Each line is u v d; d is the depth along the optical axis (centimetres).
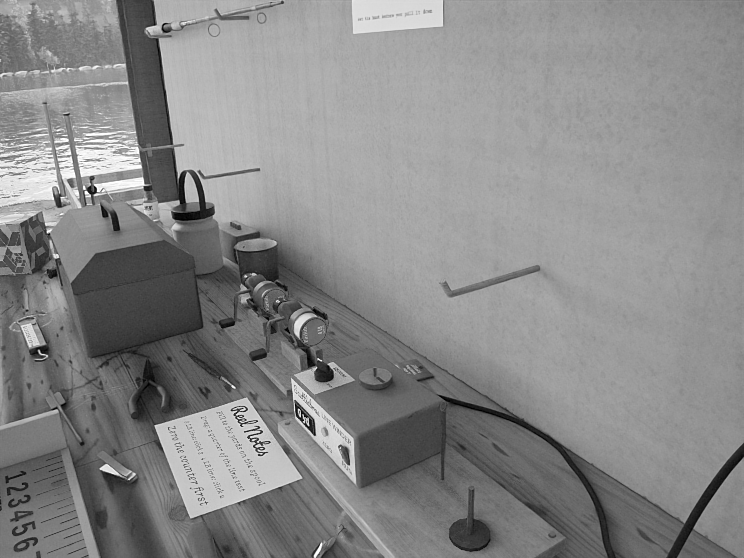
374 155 92.8
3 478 68.5
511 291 73.2
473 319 80.8
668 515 60.1
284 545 59.0
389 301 98.9
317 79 102.9
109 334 98.3
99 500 65.9
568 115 60.0
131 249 96.3
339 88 97.3
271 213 134.9
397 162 87.9
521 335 73.4
